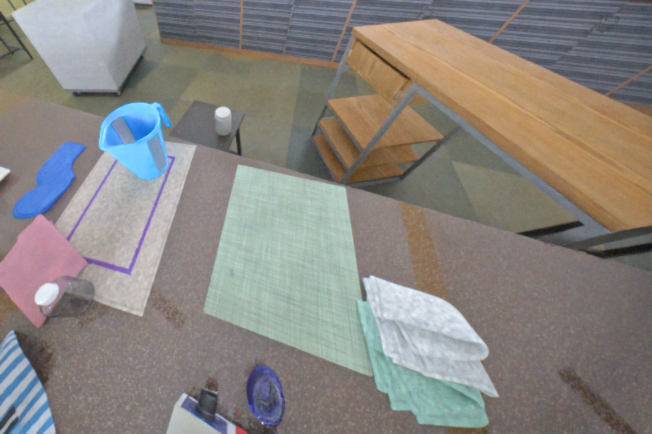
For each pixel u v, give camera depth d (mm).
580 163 567
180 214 600
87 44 1924
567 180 536
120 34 2307
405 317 398
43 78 2733
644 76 1770
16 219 610
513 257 499
